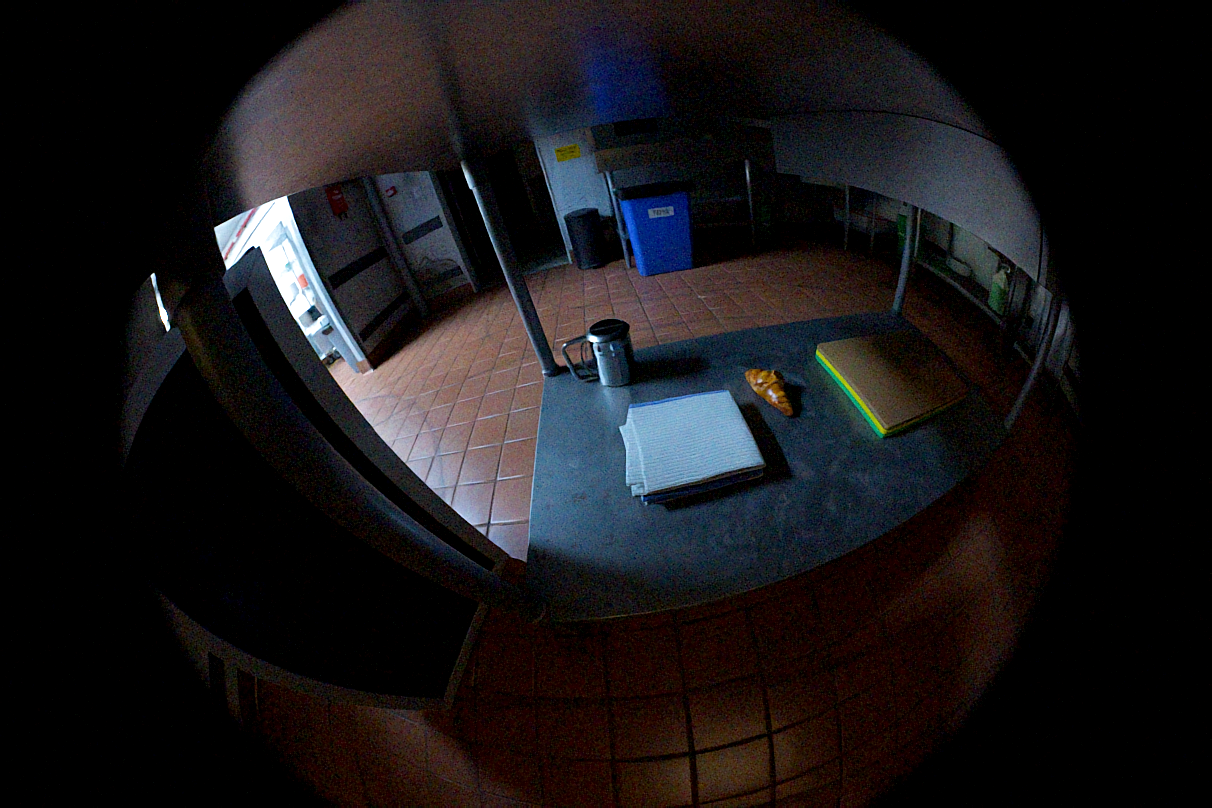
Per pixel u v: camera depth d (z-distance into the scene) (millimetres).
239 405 75
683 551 421
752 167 1609
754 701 352
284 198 877
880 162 196
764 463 442
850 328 703
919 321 1007
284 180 93
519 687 470
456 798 191
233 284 134
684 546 427
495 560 664
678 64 158
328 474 131
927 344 565
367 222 1871
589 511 511
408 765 246
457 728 376
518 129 347
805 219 2194
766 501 440
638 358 801
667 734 345
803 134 321
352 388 1917
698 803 181
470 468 1003
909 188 172
